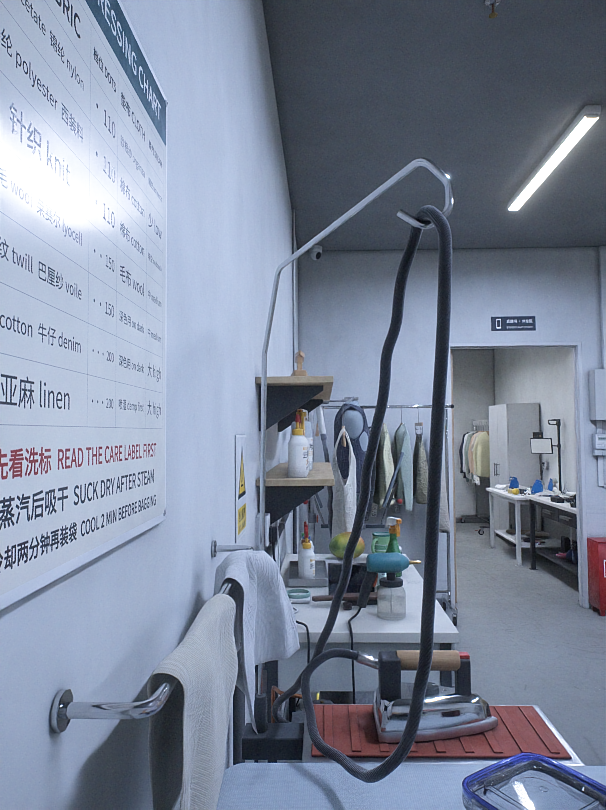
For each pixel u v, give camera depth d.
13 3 0.377
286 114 2.864
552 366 7.110
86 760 0.504
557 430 6.783
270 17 2.195
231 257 1.340
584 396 4.906
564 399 6.765
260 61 2.031
